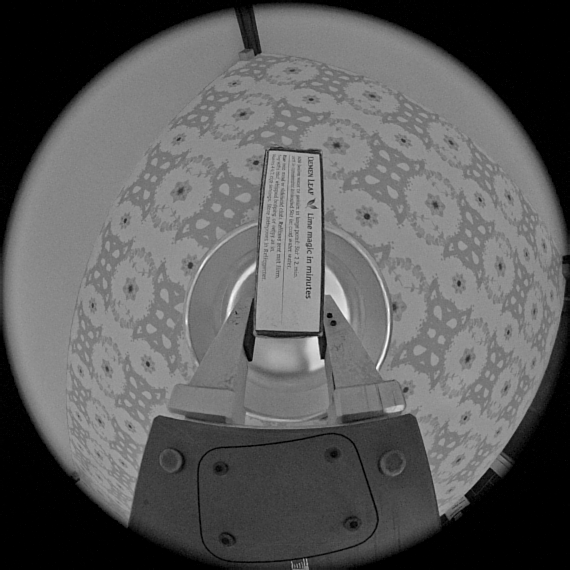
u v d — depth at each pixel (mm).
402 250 262
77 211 226
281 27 201
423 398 252
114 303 292
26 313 172
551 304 224
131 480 286
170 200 288
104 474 294
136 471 284
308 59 282
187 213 285
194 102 296
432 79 188
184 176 288
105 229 299
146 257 288
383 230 264
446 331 253
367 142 269
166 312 283
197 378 66
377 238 265
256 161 280
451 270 255
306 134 276
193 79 255
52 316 241
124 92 163
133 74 148
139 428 284
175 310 282
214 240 280
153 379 282
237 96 289
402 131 265
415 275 259
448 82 171
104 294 295
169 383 280
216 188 283
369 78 272
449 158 257
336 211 270
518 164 197
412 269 260
